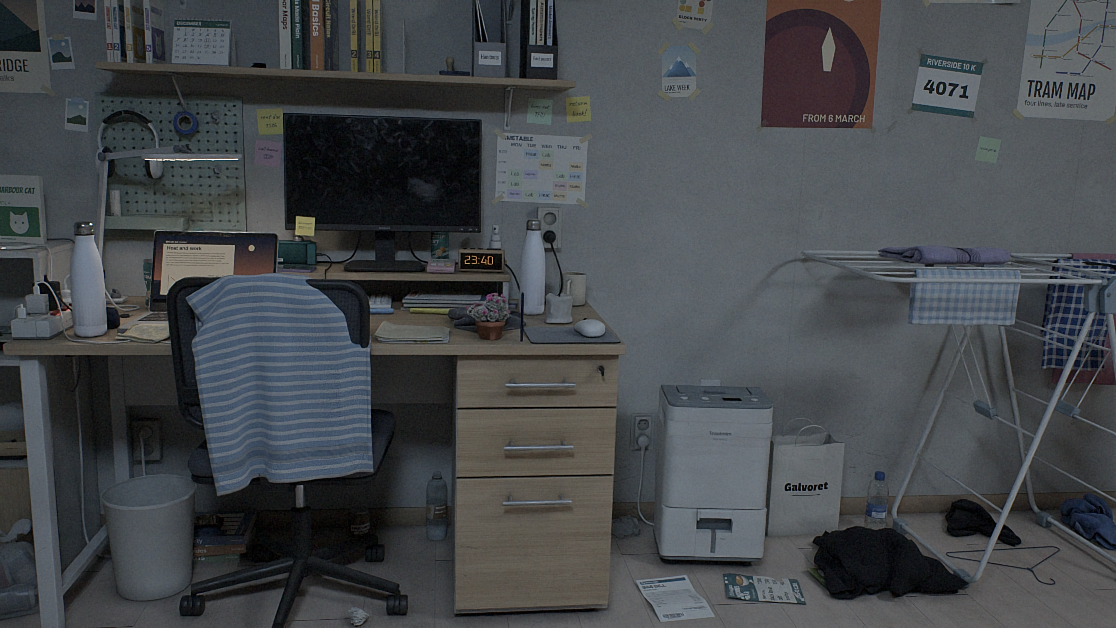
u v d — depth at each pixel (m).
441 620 2.353
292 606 2.399
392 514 2.899
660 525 2.677
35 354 2.049
